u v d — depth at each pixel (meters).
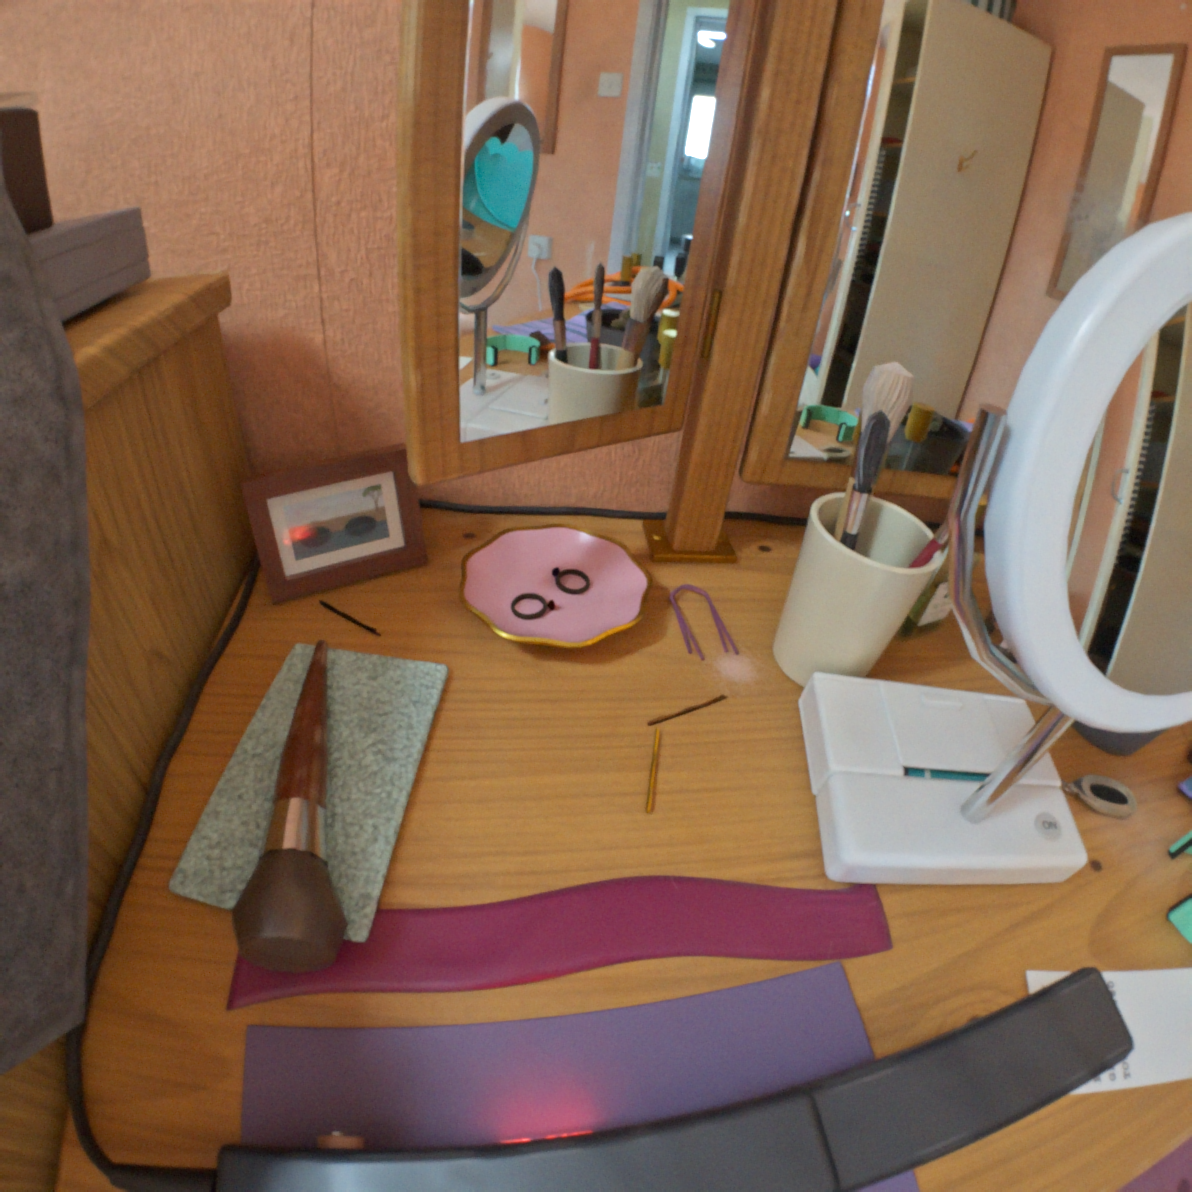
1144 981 0.199
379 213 0.301
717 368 0.329
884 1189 0.144
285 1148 0.119
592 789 0.272
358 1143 0.136
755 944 0.219
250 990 0.179
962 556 0.155
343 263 0.317
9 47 0.171
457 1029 0.183
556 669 0.327
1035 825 0.241
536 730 0.294
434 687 0.299
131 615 0.239
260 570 0.360
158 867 0.208
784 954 0.216
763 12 0.214
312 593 0.349
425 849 0.239
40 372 0.151
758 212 0.271
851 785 0.254
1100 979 0.132
